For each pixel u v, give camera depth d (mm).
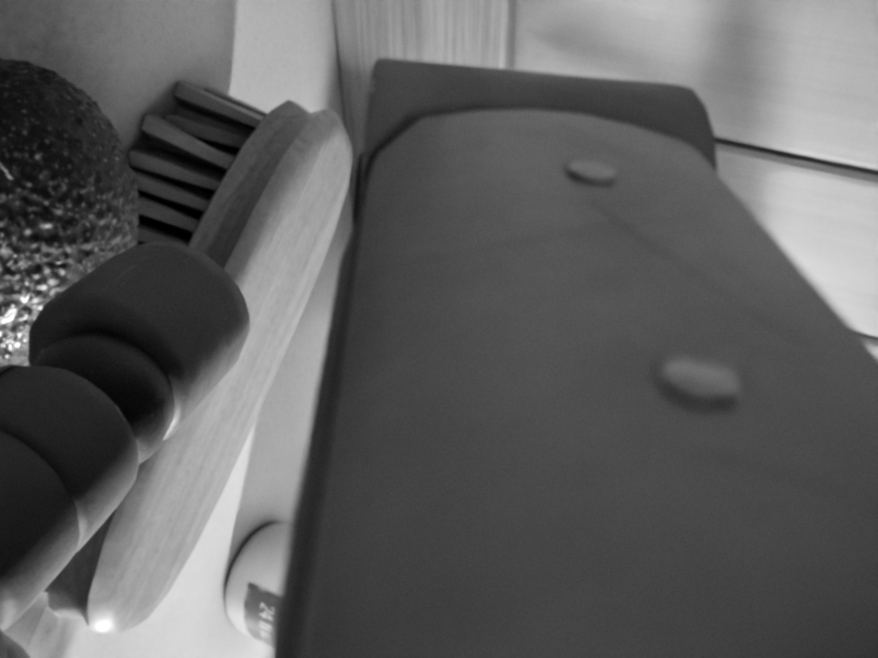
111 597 262
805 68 345
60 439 90
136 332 108
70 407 93
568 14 374
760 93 359
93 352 103
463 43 385
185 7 312
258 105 372
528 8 381
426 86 50
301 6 381
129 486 101
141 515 264
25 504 84
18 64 184
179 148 303
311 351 491
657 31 362
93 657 377
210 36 330
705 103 373
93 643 373
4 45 247
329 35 410
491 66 387
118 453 96
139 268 116
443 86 50
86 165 184
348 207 482
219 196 286
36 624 334
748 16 342
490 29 375
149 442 106
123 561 262
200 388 116
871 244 380
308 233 311
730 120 372
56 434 90
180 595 432
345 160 322
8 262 177
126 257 119
